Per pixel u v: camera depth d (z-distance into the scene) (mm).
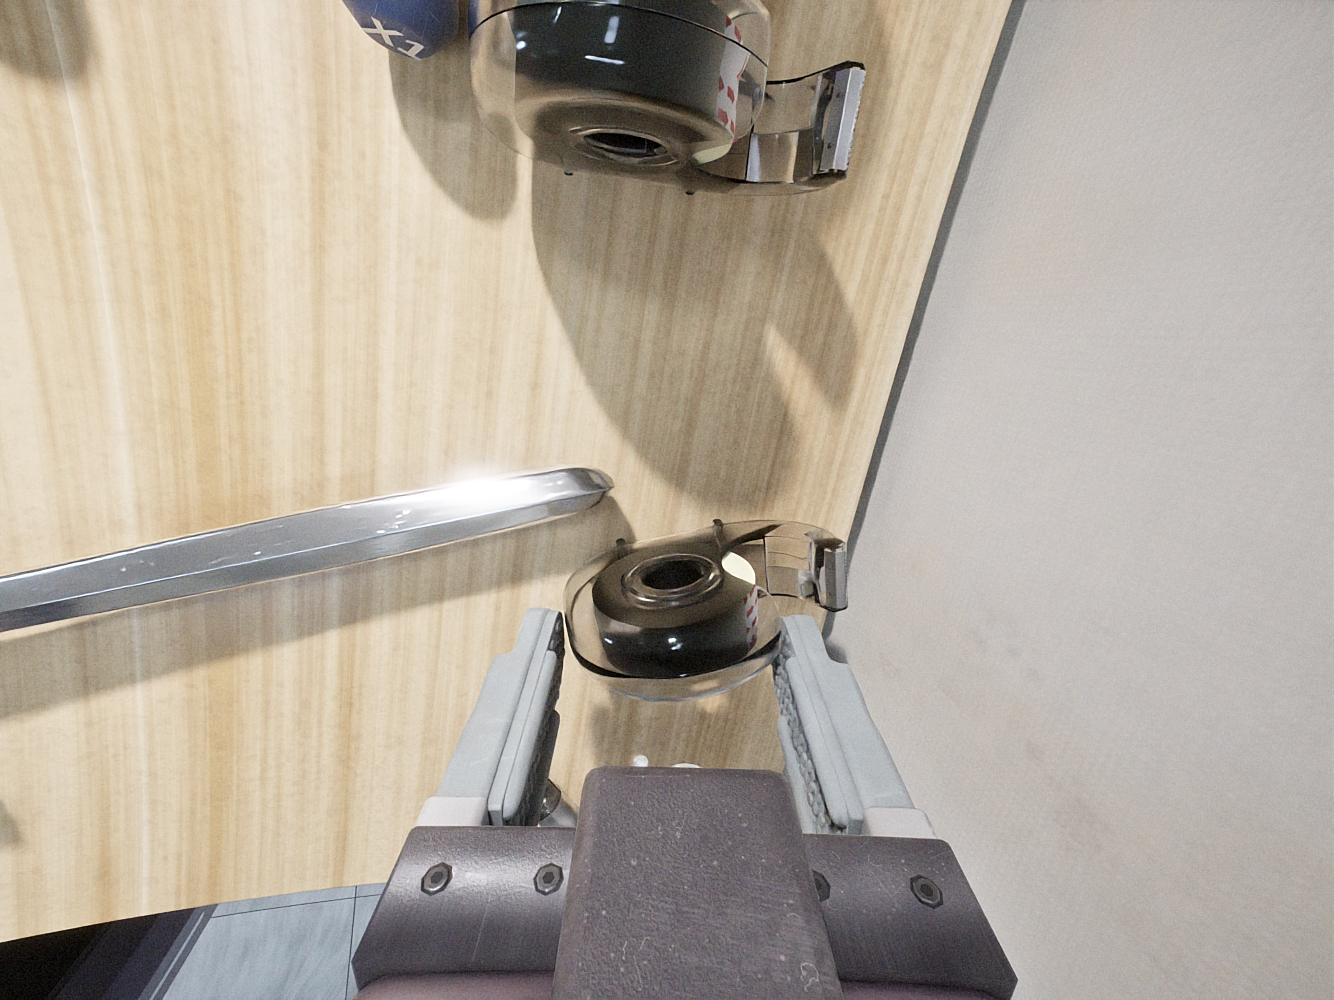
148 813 213
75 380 168
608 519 217
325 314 176
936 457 220
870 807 114
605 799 79
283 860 231
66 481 175
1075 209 177
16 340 163
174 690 201
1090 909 154
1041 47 199
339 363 180
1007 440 190
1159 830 141
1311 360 124
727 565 193
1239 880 128
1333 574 118
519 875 91
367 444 190
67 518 178
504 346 190
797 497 232
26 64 149
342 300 175
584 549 218
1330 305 123
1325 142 129
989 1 191
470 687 226
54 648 189
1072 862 158
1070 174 181
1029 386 184
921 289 240
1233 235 139
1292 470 125
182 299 167
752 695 259
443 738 230
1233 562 131
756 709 262
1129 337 157
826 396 221
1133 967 145
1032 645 174
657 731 253
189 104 156
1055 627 167
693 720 256
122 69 152
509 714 133
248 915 1276
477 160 172
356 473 192
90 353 167
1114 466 157
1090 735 156
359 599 205
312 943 1336
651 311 197
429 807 110
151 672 197
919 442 231
